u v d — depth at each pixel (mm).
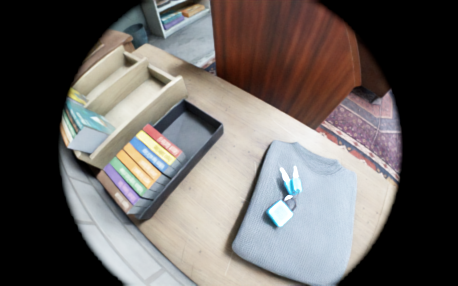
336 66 374
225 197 329
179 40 1776
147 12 1554
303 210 276
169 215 312
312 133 395
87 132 259
